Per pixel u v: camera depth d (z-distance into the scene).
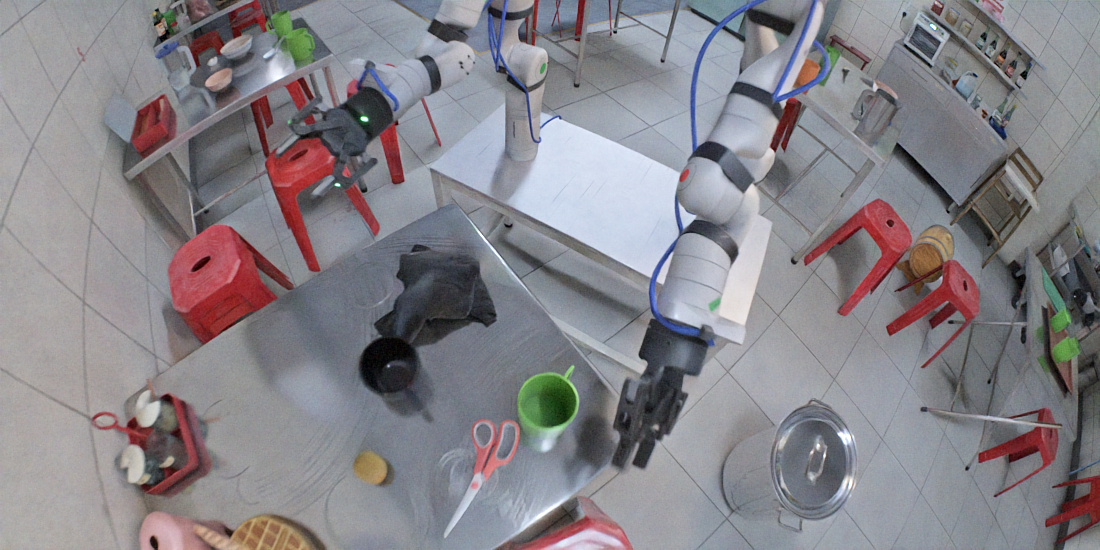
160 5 1.816
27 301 0.348
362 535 0.521
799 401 1.423
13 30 0.268
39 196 0.441
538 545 0.780
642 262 0.973
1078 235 1.124
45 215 0.459
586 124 2.220
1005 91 1.483
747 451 1.152
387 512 0.546
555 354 0.707
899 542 1.044
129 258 0.852
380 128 0.553
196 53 2.068
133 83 1.176
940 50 1.716
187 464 0.499
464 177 1.089
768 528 1.155
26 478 0.204
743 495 1.097
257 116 1.800
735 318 0.904
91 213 0.681
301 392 0.635
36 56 0.400
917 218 2.110
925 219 2.119
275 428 0.595
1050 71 1.000
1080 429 1.027
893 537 1.063
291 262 1.644
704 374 1.481
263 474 0.548
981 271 1.919
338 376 0.658
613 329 1.568
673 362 0.415
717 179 0.430
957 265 1.309
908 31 2.030
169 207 1.337
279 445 0.580
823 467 0.952
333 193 1.865
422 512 0.552
